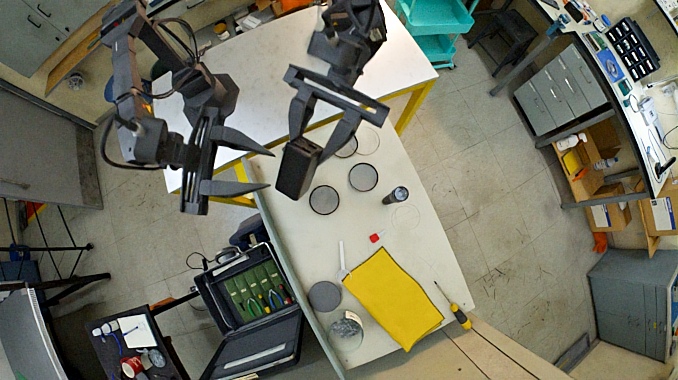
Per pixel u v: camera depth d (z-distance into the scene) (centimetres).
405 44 77.2
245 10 154.7
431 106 173.1
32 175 85.7
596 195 143.5
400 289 62.5
